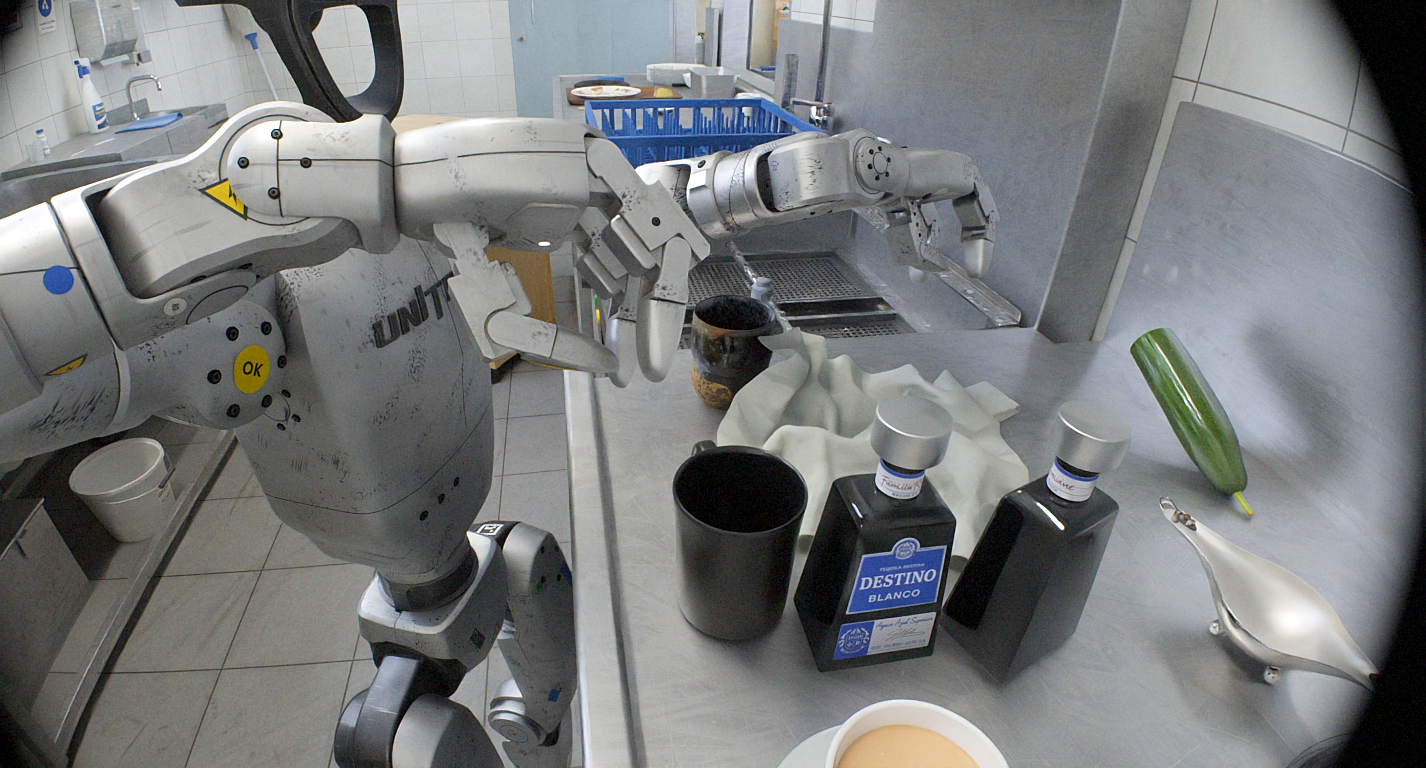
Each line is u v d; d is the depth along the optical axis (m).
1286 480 0.570
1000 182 0.893
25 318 0.182
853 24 1.507
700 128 1.675
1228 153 0.604
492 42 3.607
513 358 2.522
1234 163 0.598
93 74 2.165
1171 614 0.446
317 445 0.417
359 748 0.541
